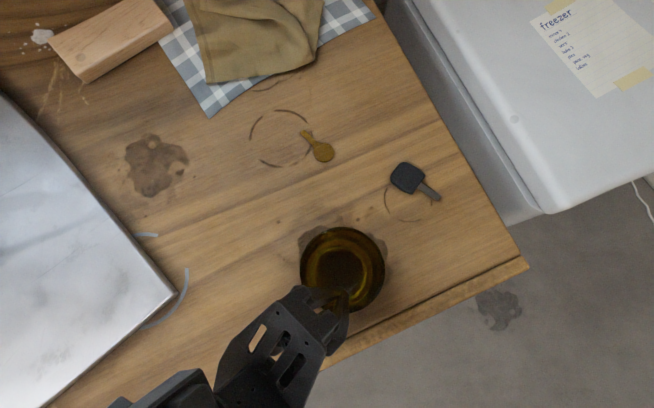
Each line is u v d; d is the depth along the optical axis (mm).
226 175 429
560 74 526
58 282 379
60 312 372
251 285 397
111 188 423
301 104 454
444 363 1217
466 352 1227
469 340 1237
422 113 453
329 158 433
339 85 461
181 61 464
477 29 544
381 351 1224
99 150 434
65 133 439
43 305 374
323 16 484
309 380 216
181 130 442
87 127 441
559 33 542
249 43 465
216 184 426
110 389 370
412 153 439
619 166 492
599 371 1221
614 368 1225
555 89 520
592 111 512
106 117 445
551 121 507
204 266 402
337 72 465
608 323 1259
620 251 1321
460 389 1198
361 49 474
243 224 414
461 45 543
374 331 387
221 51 456
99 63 442
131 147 436
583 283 1290
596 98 516
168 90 455
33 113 444
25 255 386
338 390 1192
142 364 376
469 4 555
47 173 408
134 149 435
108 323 370
